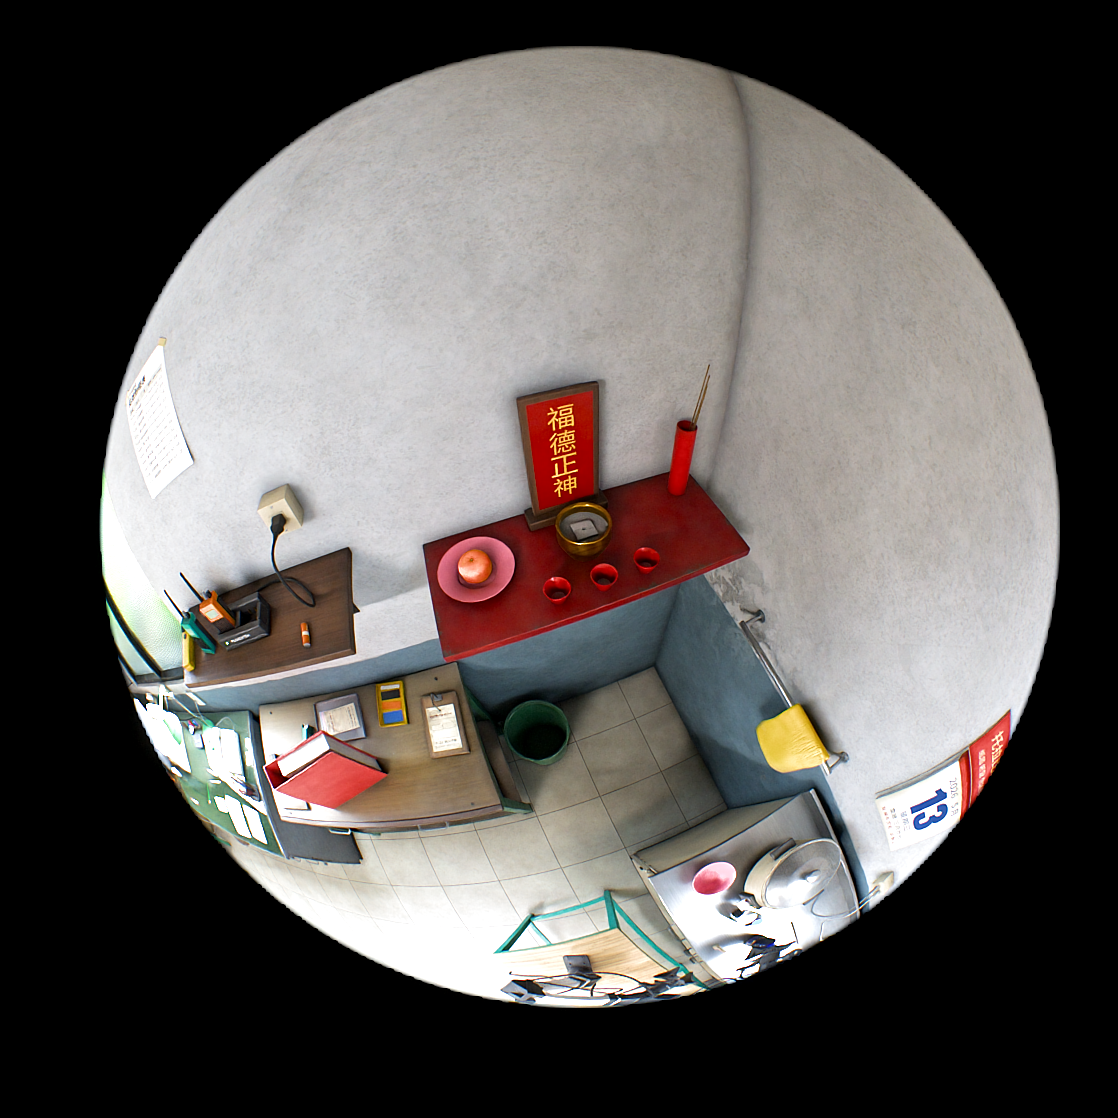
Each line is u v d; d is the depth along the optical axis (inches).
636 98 10.63
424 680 44.86
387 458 25.05
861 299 15.46
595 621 52.32
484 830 53.90
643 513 33.25
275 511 21.63
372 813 32.03
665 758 63.30
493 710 63.64
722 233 20.85
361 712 41.13
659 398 30.24
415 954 24.04
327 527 26.56
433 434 25.32
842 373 19.79
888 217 8.89
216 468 18.27
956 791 8.01
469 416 25.48
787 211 16.53
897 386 15.81
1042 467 4.51
